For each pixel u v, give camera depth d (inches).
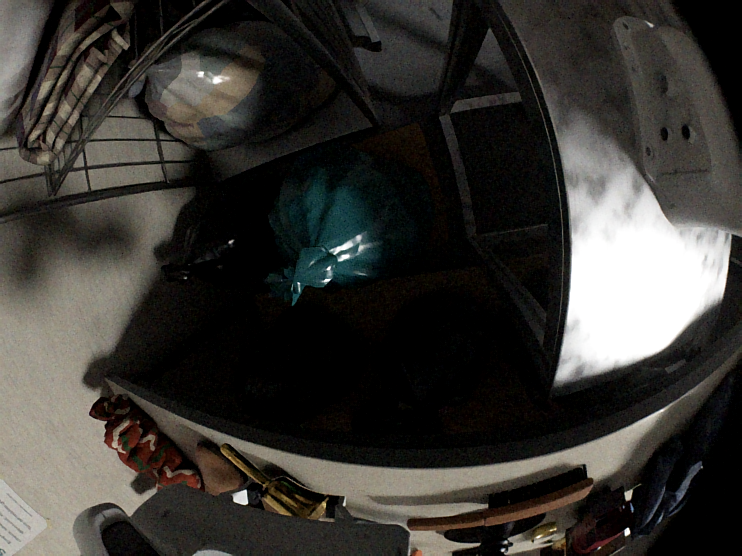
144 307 28.75
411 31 26.86
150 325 29.04
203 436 13.85
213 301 39.60
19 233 15.59
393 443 10.71
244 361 31.13
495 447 6.83
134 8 6.21
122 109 26.97
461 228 33.50
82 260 22.21
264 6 6.31
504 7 3.94
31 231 16.87
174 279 25.95
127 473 19.82
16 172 14.89
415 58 28.37
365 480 8.98
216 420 13.62
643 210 3.46
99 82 9.21
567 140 4.70
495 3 4.18
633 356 4.30
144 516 4.06
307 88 25.53
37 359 15.56
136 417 16.16
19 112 8.30
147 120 30.96
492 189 29.89
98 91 23.15
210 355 36.96
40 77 7.34
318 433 12.90
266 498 6.86
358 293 34.83
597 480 3.54
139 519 3.87
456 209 33.09
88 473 15.69
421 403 17.23
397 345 24.10
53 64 6.07
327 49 27.51
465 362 19.24
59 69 6.70
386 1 26.12
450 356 19.84
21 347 14.27
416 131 23.63
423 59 27.95
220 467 12.39
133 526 2.31
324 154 20.35
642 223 3.59
